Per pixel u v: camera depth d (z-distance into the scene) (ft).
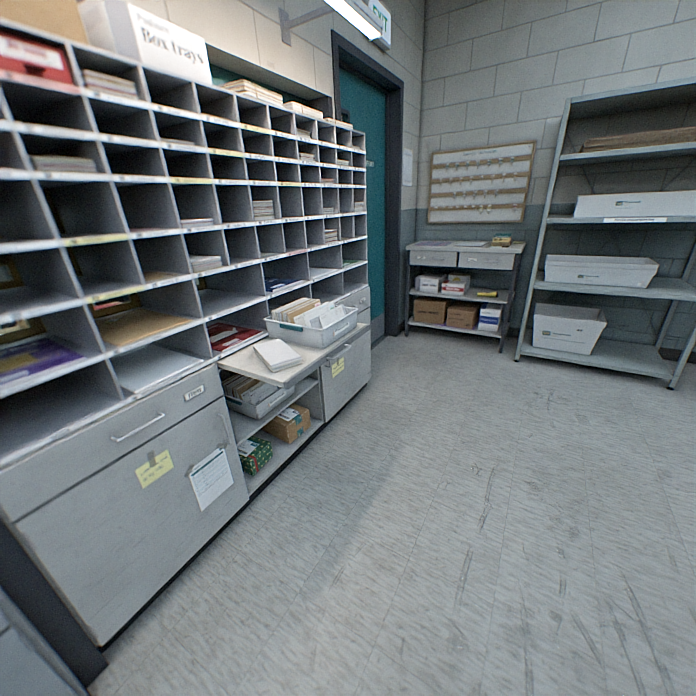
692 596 3.522
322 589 3.752
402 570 3.905
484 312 9.259
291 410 5.742
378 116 7.946
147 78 2.793
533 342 8.633
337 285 5.866
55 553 2.595
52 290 2.732
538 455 5.526
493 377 7.977
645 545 4.049
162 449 3.247
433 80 8.727
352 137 5.658
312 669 3.109
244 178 3.624
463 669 3.060
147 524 3.252
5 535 2.337
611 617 3.382
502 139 8.439
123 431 2.882
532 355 8.370
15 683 2.269
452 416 6.622
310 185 4.544
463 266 8.781
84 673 3.013
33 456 2.360
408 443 5.944
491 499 4.765
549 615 3.422
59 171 2.290
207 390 3.589
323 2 5.132
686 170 6.991
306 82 5.124
